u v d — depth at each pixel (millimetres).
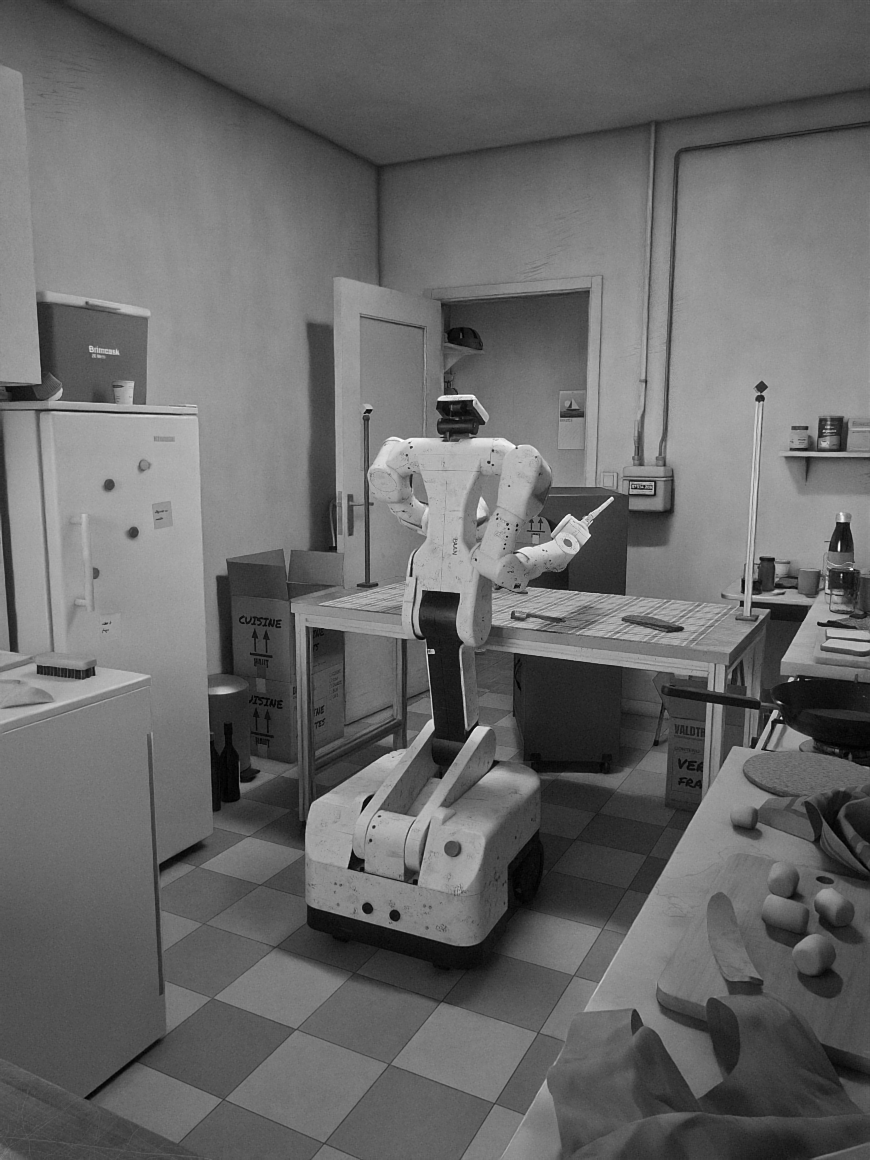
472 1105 1830
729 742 3188
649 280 4130
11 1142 604
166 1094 1858
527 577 2466
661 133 4019
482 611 2481
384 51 3292
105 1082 1891
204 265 3604
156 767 2724
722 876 944
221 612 3853
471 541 2504
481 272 4503
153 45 3249
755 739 1667
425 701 4640
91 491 2426
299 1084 1888
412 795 2547
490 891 2262
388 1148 1719
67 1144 603
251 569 3673
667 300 4105
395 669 3620
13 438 2372
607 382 4285
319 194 4251
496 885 2299
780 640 4080
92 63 3053
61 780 1712
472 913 2201
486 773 2635
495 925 2319
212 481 3741
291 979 2254
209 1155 1700
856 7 2943
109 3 2936
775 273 3882
